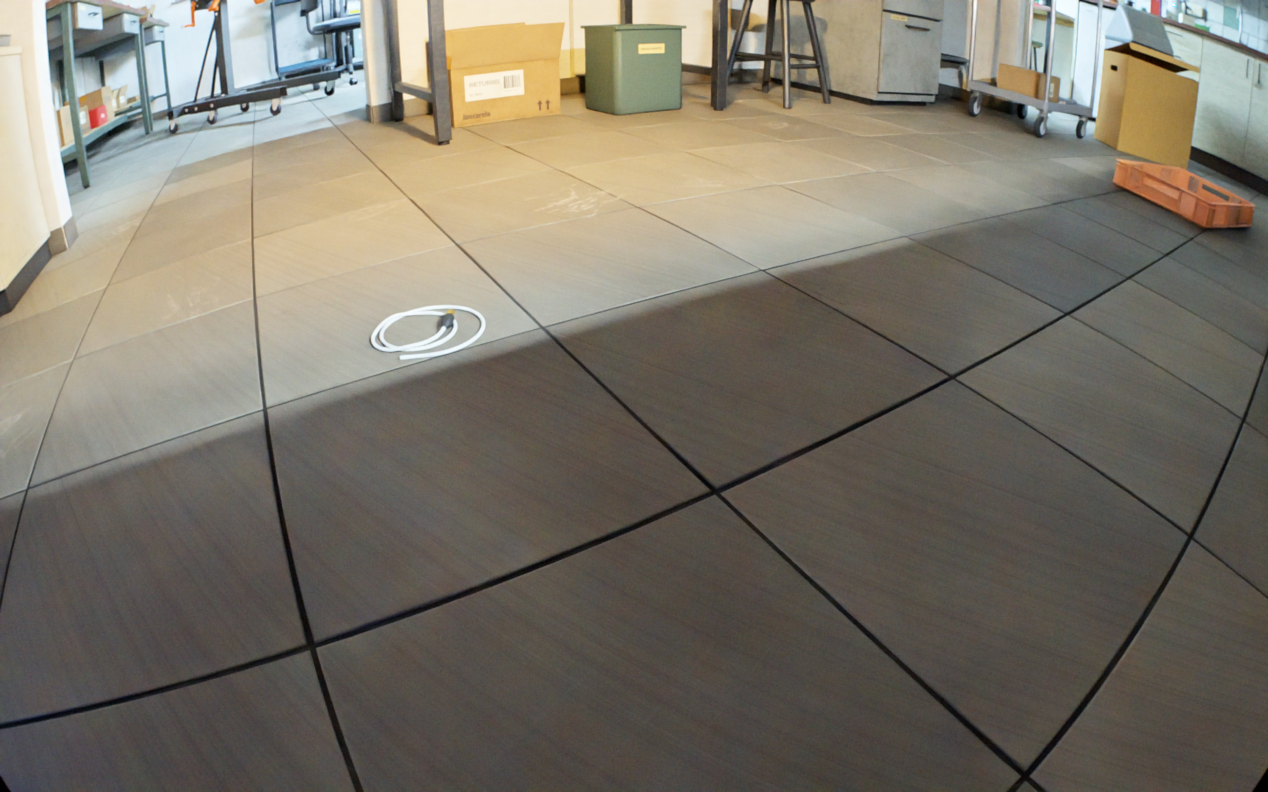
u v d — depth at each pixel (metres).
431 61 1.596
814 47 2.311
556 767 0.333
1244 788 0.220
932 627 0.410
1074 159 1.993
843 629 0.416
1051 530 0.477
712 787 0.321
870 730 0.345
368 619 0.421
